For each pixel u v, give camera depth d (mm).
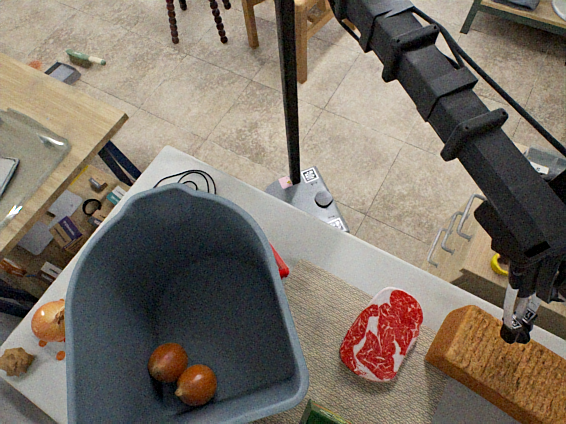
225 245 715
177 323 726
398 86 1888
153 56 2086
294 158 1328
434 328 699
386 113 1822
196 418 518
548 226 270
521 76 1866
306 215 813
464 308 624
